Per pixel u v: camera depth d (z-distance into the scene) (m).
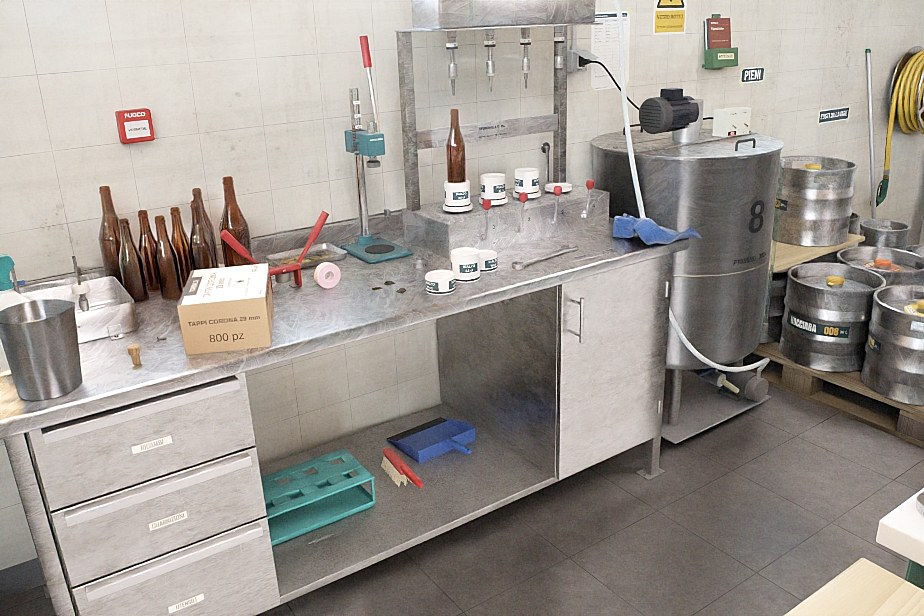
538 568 2.351
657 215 2.691
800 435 3.021
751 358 3.705
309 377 2.680
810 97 3.904
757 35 3.536
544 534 2.505
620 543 2.447
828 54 3.895
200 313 1.695
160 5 2.085
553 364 2.355
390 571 2.360
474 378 2.764
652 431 2.686
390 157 2.624
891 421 3.048
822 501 2.608
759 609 2.146
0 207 1.998
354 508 2.338
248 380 2.550
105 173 2.125
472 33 2.672
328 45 2.390
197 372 1.653
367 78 2.305
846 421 3.107
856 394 3.320
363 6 2.419
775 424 3.109
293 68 2.347
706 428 2.976
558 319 2.294
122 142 2.091
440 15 2.140
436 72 2.634
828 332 3.167
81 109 2.045
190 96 2.198
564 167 2.776
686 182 2.617
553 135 2.749
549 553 2.415
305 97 2.395
